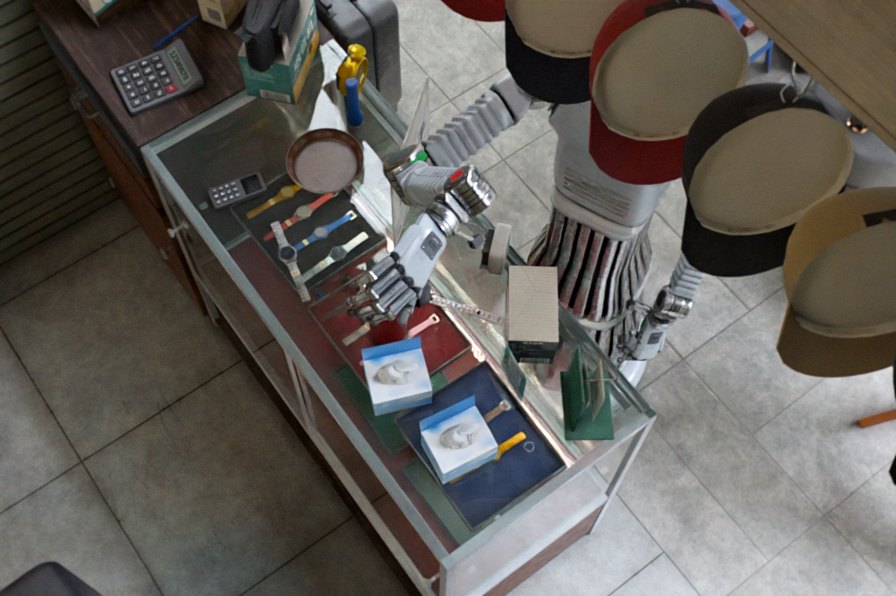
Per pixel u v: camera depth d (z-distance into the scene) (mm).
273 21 2386
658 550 3083
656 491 3160
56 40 2727
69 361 3333
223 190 2463
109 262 3488
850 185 3558
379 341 2292
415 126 2261
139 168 2636
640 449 3217
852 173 3514
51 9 2712
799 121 1147
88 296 3433
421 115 2299
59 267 3479
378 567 3057
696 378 3320
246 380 3308
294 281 2370
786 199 1243
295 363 2305
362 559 3067
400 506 2158
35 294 3435
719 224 1271
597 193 2278
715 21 1207
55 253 3502
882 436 3239
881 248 1102
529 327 2201
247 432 3234
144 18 2701
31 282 3454
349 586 3033
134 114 2566
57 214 3448
